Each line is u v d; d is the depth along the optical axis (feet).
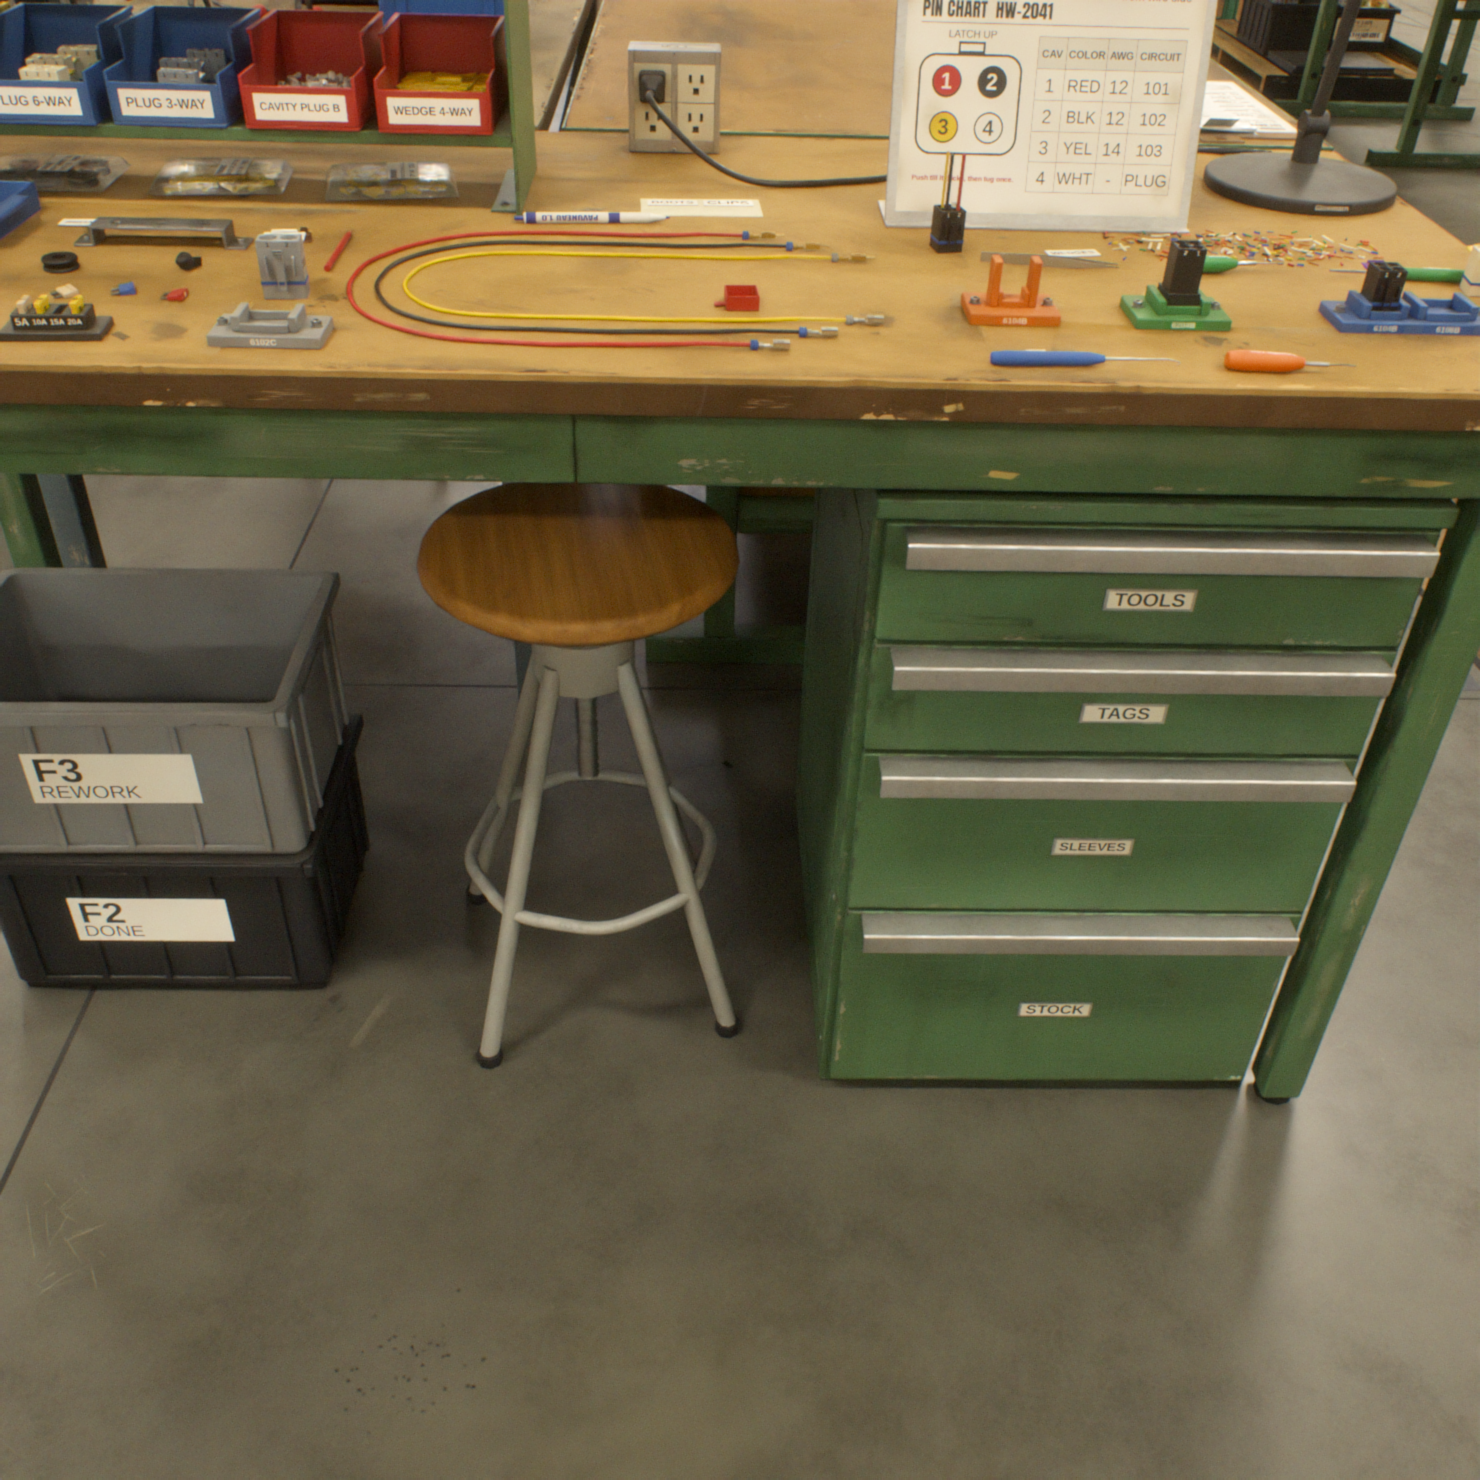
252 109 4.334
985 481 3.835
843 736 4.694
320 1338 4.549
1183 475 3.836
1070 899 4.841
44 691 5.879
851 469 3.807
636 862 6.434
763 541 8.899
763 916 6.175
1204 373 3.647
